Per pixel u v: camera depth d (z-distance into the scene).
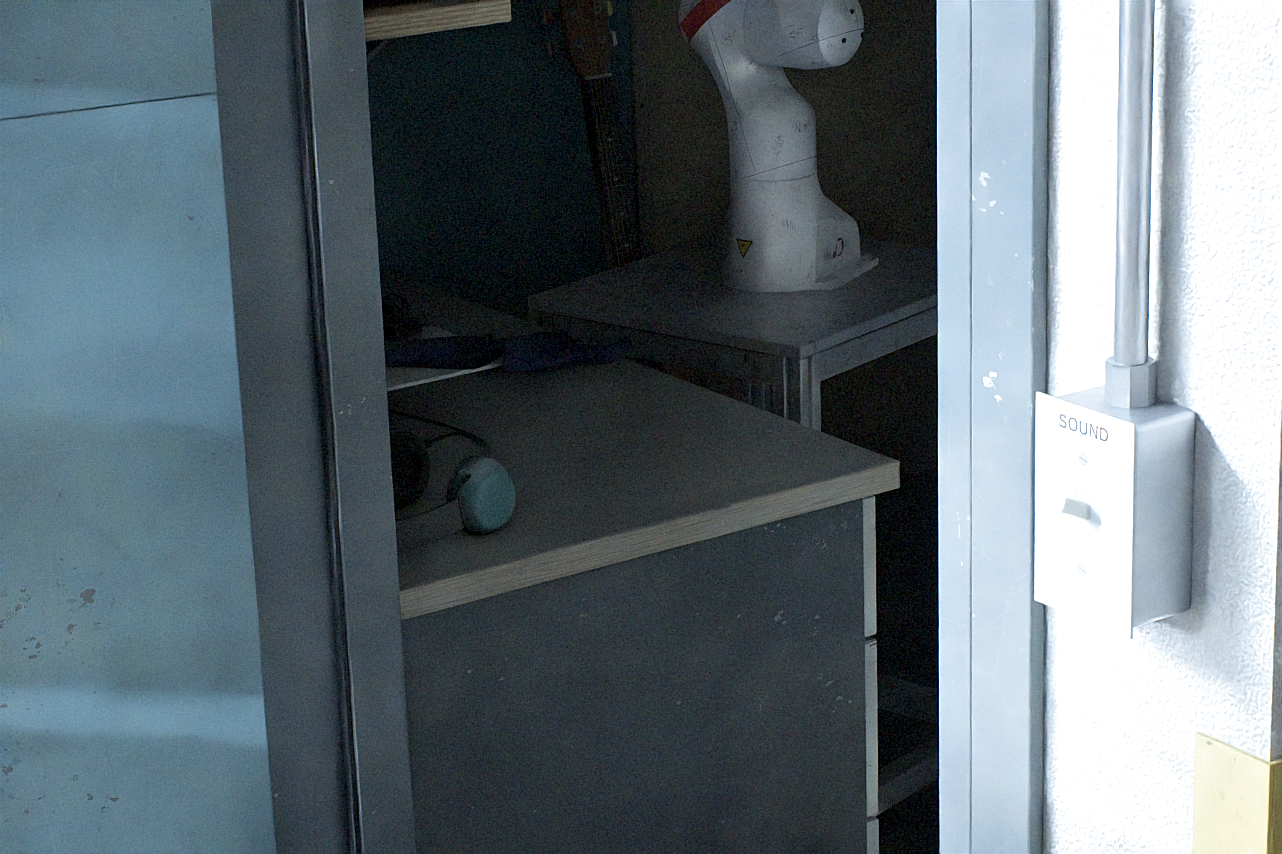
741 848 3.099
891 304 3.639
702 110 4.696
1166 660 1.561
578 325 3.693
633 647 2.954
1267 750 1.510
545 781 2.930
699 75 4.677
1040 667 1.643
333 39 2.415
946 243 1.626
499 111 4.481
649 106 4.638
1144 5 1.451
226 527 2.386
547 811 2.940
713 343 3.564
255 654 2.427
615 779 2.981
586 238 4.626
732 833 3.087
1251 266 1.451
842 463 3.083
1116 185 1.487
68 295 2.272
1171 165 1.484
